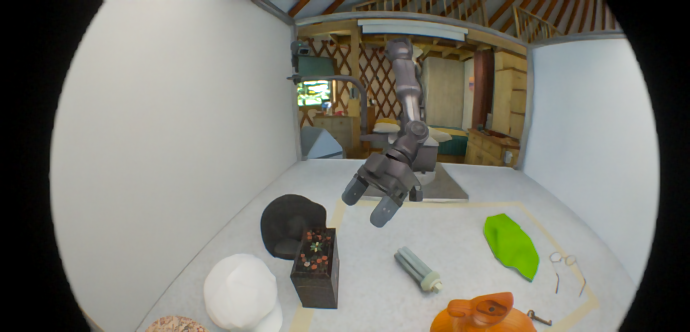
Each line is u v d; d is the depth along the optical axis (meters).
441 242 0.457
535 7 1.125
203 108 0.398
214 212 0.472
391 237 0.493
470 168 0.966
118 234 0.141
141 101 0.191
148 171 0.240
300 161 1.109
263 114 0.723
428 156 0.723
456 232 0.487
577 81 0.335
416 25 1.781
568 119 0.463
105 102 0.094
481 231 0.474
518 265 0.309
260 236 0.487
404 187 0.319
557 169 0.580
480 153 1.931
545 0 0.806
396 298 0.316
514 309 0.166
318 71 2.878
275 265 0.393
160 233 0.264
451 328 0.185
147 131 0.226
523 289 0.254
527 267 0.295
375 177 0.328
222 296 0.215
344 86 3.406
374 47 3.428
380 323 0.266
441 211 0.594
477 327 0.152
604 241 0.208
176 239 0.312
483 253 0.392
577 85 0.344
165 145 0.286
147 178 0.237
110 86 0.095
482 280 0.316
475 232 0.474
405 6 2.110
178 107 0.308
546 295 0.208
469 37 1.743
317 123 2.754
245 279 0.263
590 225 0.314
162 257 0.255
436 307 0.282
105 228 0.108
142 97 0.191
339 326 0.262
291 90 0.947
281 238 0.401
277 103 0.826
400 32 1.873
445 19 0.677
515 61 1.524
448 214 0.574
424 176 0.722
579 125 0.392
